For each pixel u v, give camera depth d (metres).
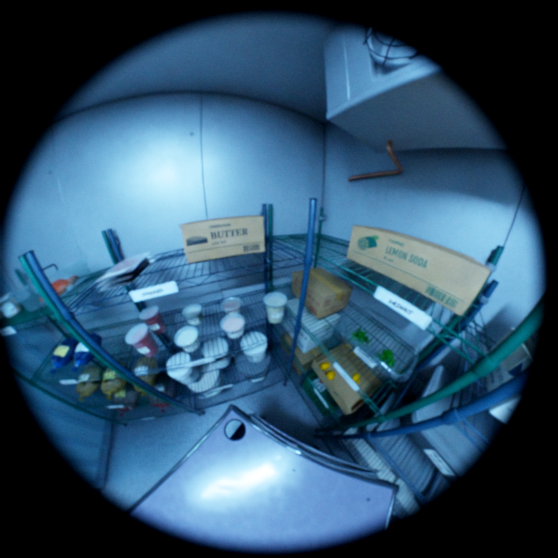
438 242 0.331
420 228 0.389
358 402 0.551
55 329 0.334
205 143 0.453
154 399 0.653
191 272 0.760
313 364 0.790
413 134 0.172
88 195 0.285
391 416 0.224
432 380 0.260
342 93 0.159
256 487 0.123
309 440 0.690
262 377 1.012
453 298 0.164
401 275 0.285
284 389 1.137
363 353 0.436
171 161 0.432
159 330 0.574
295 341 0.728
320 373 0.721
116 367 0.321
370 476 0.104
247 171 0.618
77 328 0.191
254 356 0.801
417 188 0.339
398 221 0.477
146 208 0.485
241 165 0.588
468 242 0.217
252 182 0.661
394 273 0.303
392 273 0.309
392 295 0.251
